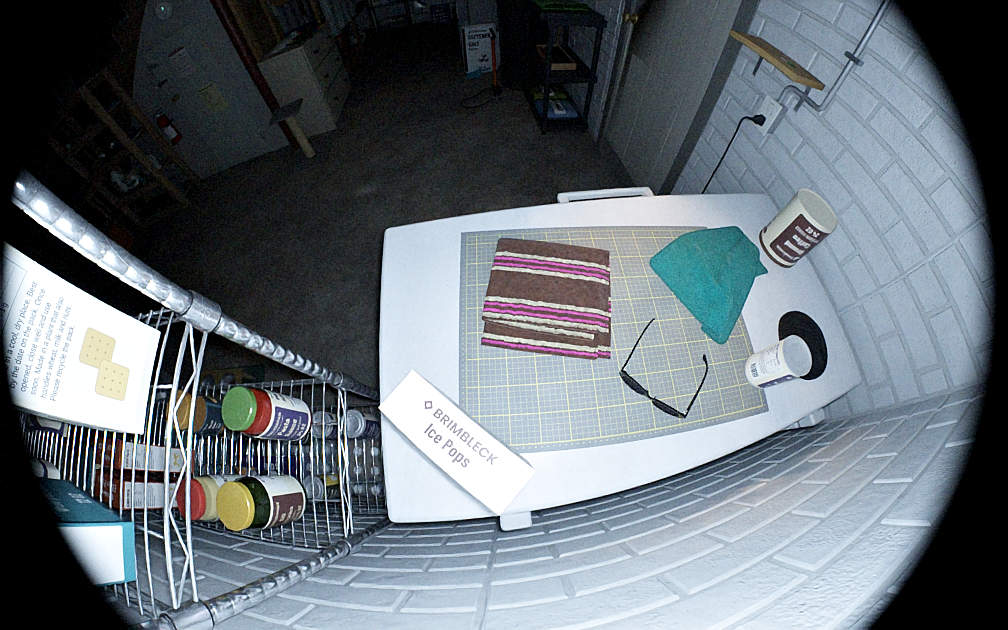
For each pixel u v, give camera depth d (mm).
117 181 1613
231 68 1532
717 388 479
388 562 432
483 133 2170
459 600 293
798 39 450
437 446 320
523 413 485
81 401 111
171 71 1302
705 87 888
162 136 1690
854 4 253
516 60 2209
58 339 100
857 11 255
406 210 1833
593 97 1902
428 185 1926
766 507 323
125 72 1075
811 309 537
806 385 461
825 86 440
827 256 579
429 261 629
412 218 1799
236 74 1591
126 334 171
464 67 2660
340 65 2361
